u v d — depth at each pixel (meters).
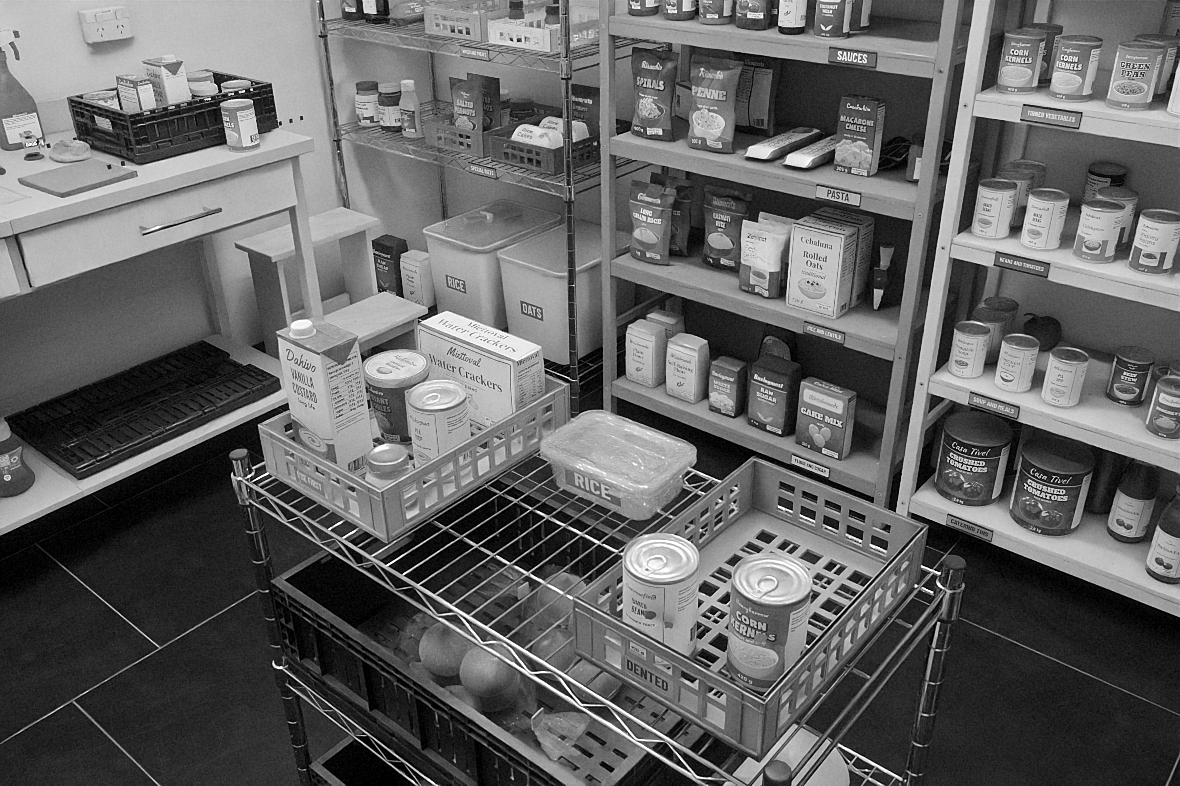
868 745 2.031
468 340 1.403
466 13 2.789
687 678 1.465
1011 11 2.277
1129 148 2.245
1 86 2.487
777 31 2.342
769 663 0.987
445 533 1.659
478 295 3.225
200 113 2.496
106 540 2.655
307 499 2.798
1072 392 2.204
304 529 2.681
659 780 1.222
